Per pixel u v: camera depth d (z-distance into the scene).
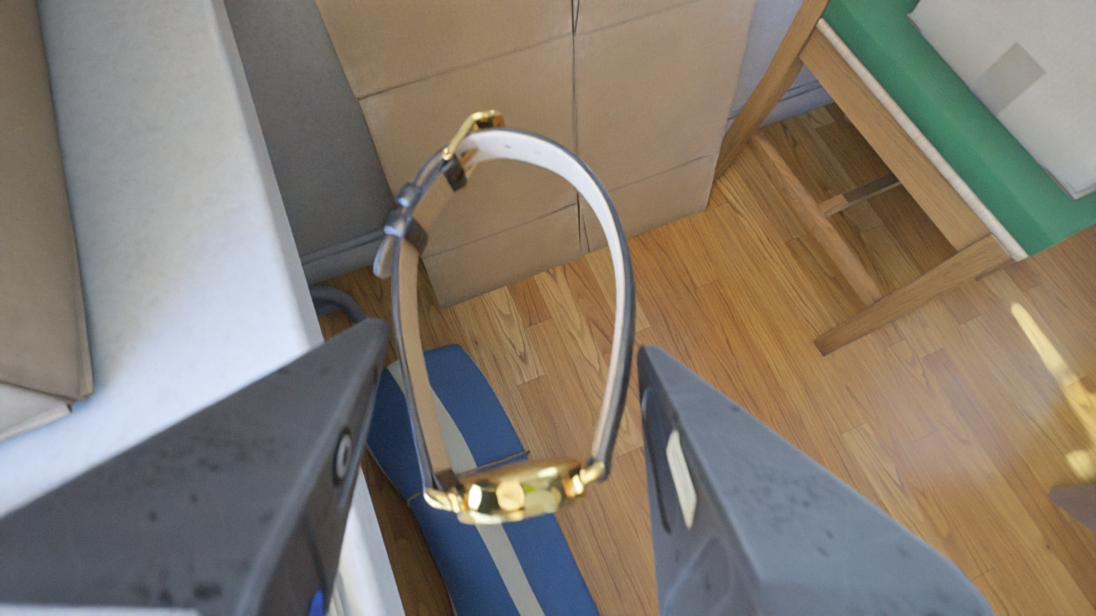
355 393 0.077
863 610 0.054
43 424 0.215
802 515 0.065
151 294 0.247
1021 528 0.929
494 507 0.085
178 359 0.237
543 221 0.961
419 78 0.671
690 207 1.106
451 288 0.999
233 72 0.303
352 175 0.838
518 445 0.878
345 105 0.714
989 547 0.916
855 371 1.021
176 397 0.231
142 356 0.237
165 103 0.286
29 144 0.247
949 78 0.660
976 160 0.622
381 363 0.094
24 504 0.051
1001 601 0.886
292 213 0.860
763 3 0.870
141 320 0.242
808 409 0.991
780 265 1.098
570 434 0.960
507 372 0.997
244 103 0.315
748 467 0.072
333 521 0.071
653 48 0.776
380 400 0.846
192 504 0.054
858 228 1.136
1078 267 1.120
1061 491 0.930
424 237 0.108
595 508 0.916
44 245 0.231
